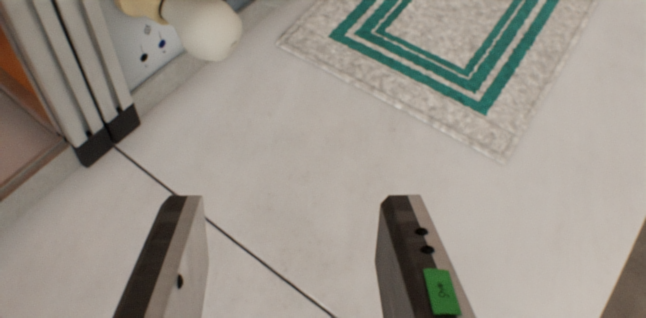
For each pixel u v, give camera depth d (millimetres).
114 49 565
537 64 734
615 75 732
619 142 666
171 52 668
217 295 547
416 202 119
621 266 570
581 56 752
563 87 717
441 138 664
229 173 630
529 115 682
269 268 573
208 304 541
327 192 618
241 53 740
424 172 635
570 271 567
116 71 583
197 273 115
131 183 620
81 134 590
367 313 539
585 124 681
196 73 717
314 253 575
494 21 782
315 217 600
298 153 648
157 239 105
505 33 768
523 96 700
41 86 523
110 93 608
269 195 614
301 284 555
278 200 611
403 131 669
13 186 567
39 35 490
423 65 727
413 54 739
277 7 793
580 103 701
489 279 561
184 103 688
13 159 635
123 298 89
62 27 508
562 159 649
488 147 653
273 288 552
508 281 560
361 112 685
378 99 697
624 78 730
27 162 585
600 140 667
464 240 586
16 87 647
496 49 749
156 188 617
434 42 753
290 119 676
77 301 539
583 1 815
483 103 692
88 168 630
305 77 716
